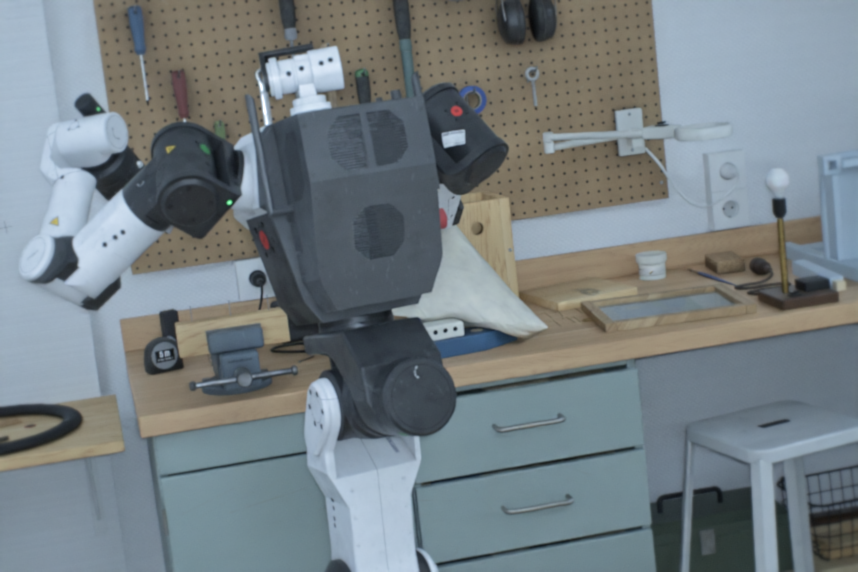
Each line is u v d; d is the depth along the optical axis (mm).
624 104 3751
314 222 2406
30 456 3146
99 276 2554
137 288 3606
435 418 2420
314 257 2431
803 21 3841
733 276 3663
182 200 2440
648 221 3832
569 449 3214
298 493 3112
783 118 3865
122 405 3637
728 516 3690
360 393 2452
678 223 3848
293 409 3066
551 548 3236
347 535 2655
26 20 3418
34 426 3360
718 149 3842
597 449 3226
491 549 3210
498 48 3671
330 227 2418
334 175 2407
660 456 3924
